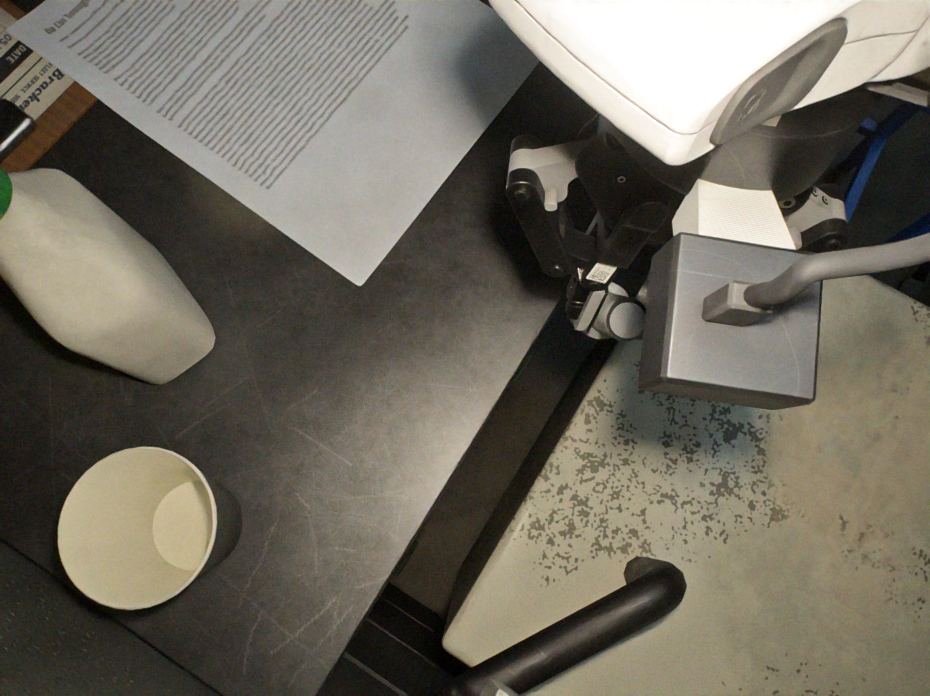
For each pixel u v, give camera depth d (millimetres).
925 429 534
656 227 256
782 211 253
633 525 520
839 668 497
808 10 135
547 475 529
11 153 499
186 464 372
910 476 526
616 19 139
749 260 191
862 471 527
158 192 496
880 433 534
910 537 517
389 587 1196
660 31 137
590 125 249
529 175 256
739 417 538
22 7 530
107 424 459
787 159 199
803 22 134
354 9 527
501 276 480
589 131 252
